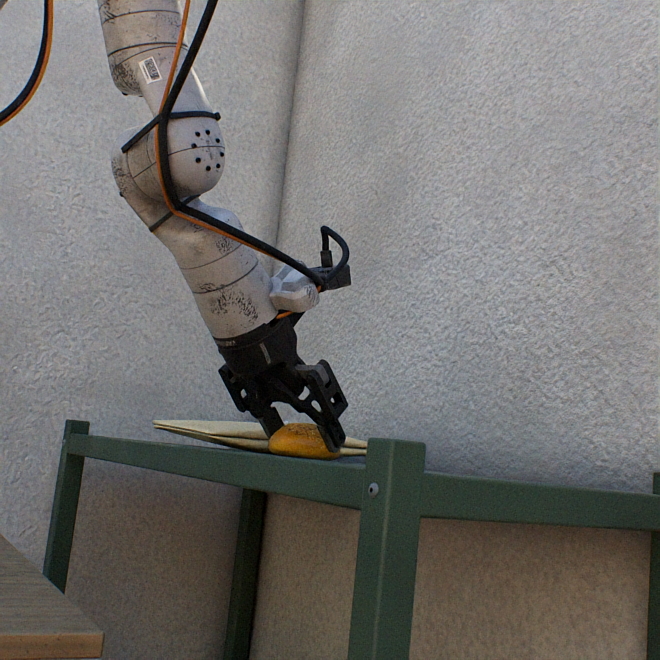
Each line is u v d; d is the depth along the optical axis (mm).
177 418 1360
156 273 1363
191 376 1381
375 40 1318
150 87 661
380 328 1160
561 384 858
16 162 1255
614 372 803
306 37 1541
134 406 1322
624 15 874
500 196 993
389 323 1144
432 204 1108
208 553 1368
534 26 995
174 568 1334
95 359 1294
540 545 843
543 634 819
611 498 634
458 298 1026
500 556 888
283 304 756
